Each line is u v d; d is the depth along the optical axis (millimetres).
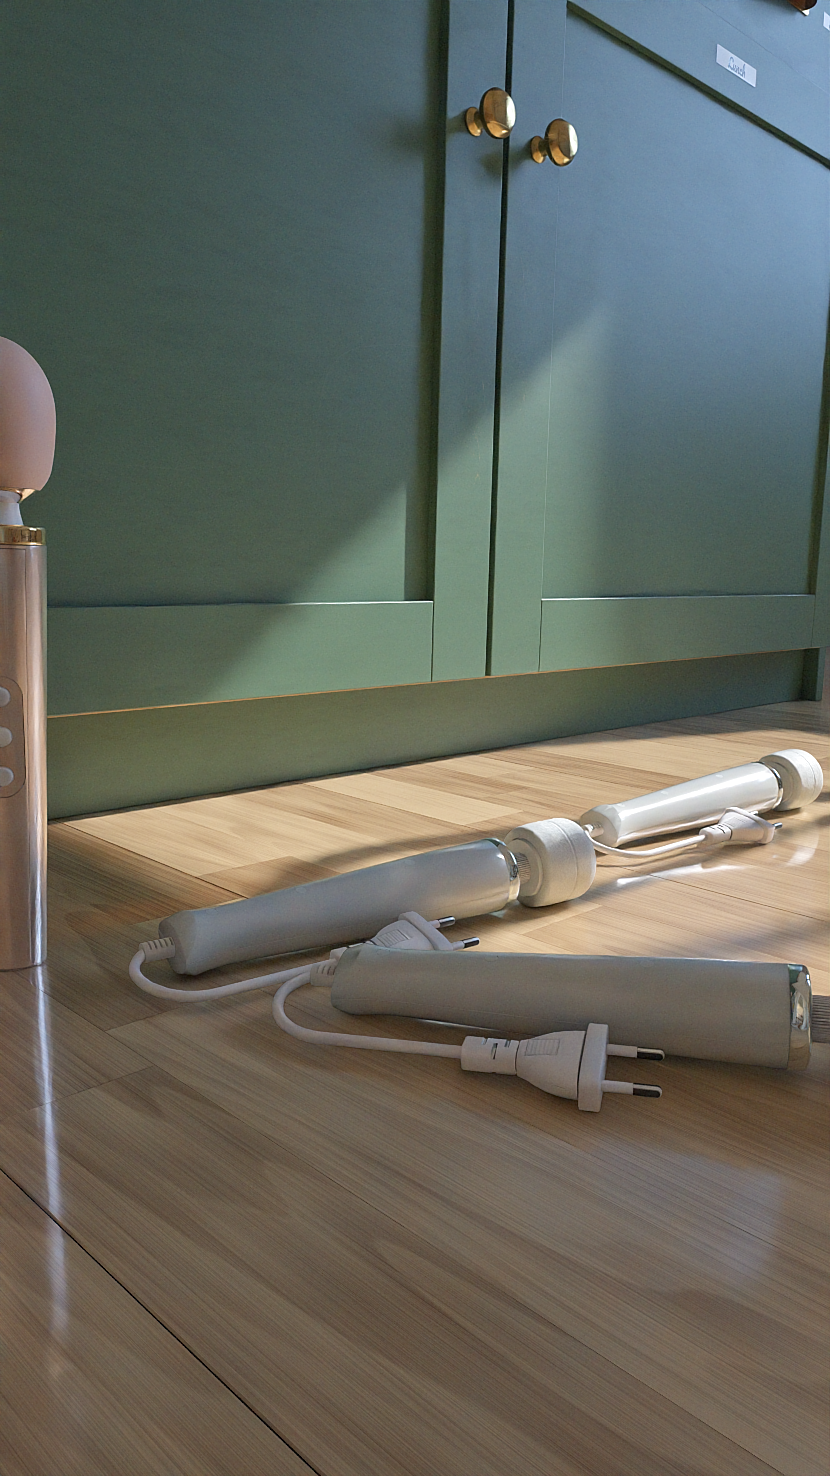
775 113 1114
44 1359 234
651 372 1035
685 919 533
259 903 457
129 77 633
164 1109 340
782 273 1181
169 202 661
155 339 666
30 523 626
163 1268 264
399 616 833
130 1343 239
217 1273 263
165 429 679
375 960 403
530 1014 383
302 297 739
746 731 1137
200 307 685
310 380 753
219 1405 222
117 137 632
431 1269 267
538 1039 363
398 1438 215
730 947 496
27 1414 219
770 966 372
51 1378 229
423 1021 409
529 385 903
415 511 841
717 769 923
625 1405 225
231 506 722
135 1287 257
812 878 608
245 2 679
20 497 422
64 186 614
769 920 535
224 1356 236
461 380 846
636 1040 374
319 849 643
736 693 1297
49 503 633
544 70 865
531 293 889
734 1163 317
